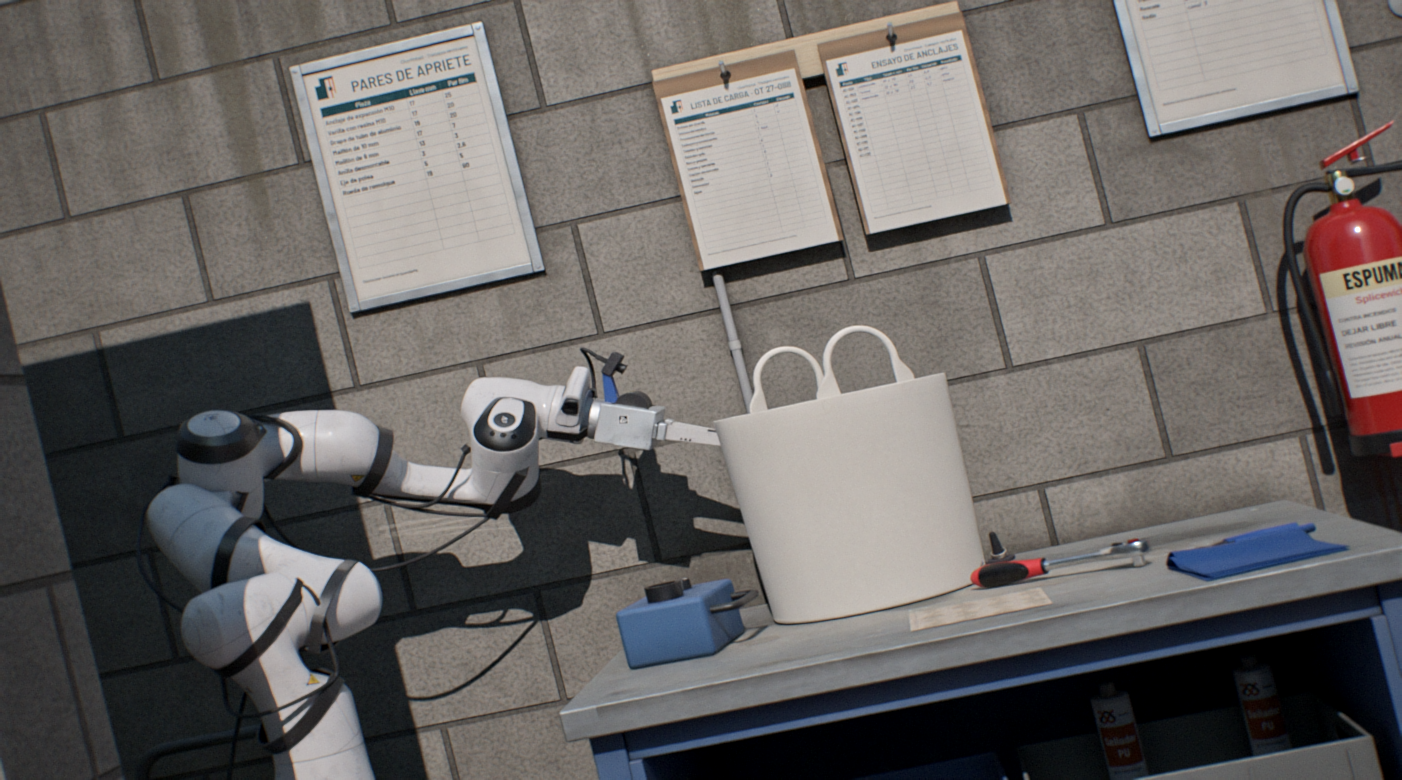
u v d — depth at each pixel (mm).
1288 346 2681
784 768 2725
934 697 2052
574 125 2783
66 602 1591
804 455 2349
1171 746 2352
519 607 2797
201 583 2225
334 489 2824
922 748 2704
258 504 2431
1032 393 2718
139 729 2858
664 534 2774
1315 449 2678
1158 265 2699
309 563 2201
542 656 2794
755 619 2564
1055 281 2714
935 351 2732
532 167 2790
